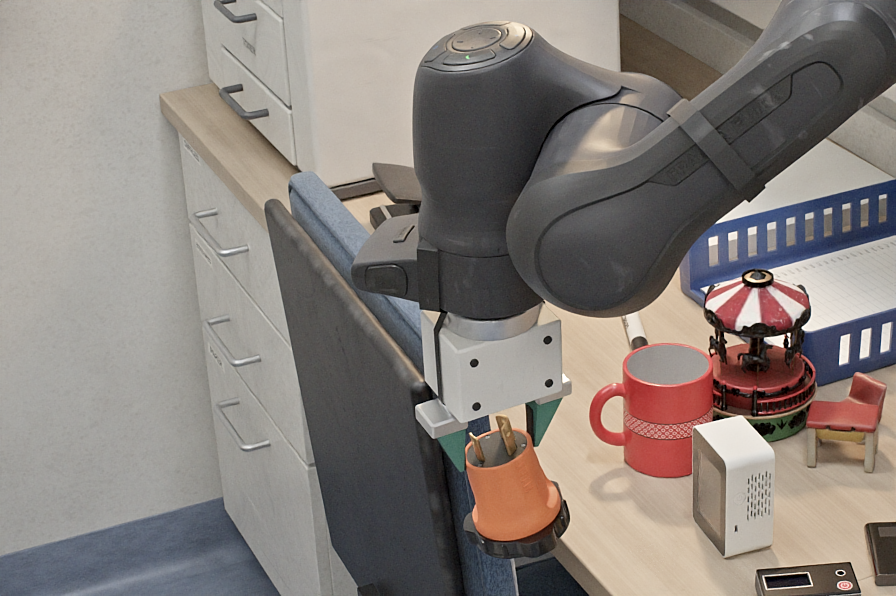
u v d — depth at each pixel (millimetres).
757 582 1607
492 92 1216
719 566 1665
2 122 2657
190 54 2730
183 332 2892
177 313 2876
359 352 1676
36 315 2787
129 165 2757
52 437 2871
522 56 1219
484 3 2341
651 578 1656
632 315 2038
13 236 2727
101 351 2850
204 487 3008
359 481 1831
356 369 1706
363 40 2296
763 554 1677
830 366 1914
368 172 2366
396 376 1579
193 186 2712
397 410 1609
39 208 2727
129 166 2757
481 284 1282
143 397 2906
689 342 2017
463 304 1293
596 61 2434
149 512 2986
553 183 1156
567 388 1388
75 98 2686
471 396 1333
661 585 1646
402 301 1633
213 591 2980
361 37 2294
